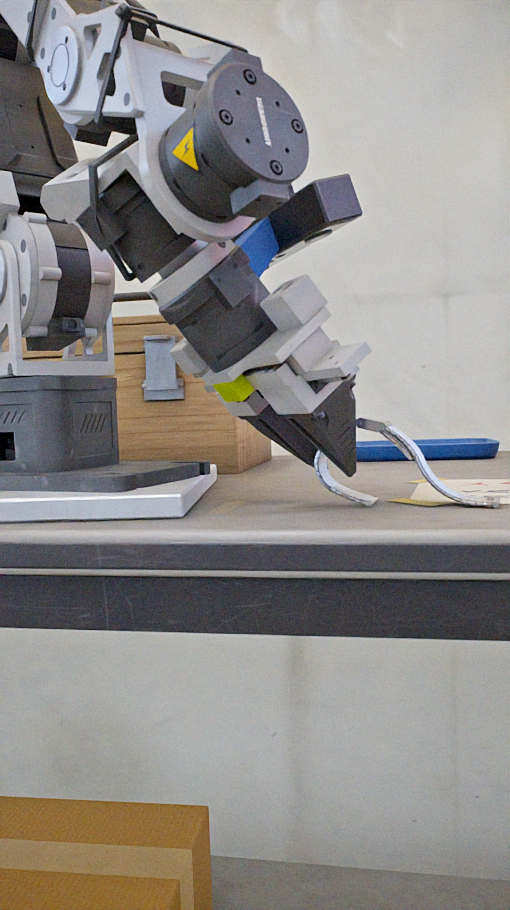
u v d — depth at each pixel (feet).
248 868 3.142
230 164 1.195
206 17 3.837
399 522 1.395
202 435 2.491
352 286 3.804
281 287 1.440
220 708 4.137
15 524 1.536
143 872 2.468
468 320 3.750
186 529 1.399
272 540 1.341
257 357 1.419
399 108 3.766
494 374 3.733
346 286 3.811
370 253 3.796
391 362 3.810
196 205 1.302
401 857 3.975
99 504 1.531
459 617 1.325
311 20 3.796
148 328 2.504
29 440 1.760
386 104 3.772
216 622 1.413
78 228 1.801
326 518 1.473
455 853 3.907
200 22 3.846
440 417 3.790
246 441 2.614
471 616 1.321
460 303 3.758
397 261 3.787
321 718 4.001
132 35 1.447
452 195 3.736
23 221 1.725
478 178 3.699
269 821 4.091
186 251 1.467
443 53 3.698
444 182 3.751
